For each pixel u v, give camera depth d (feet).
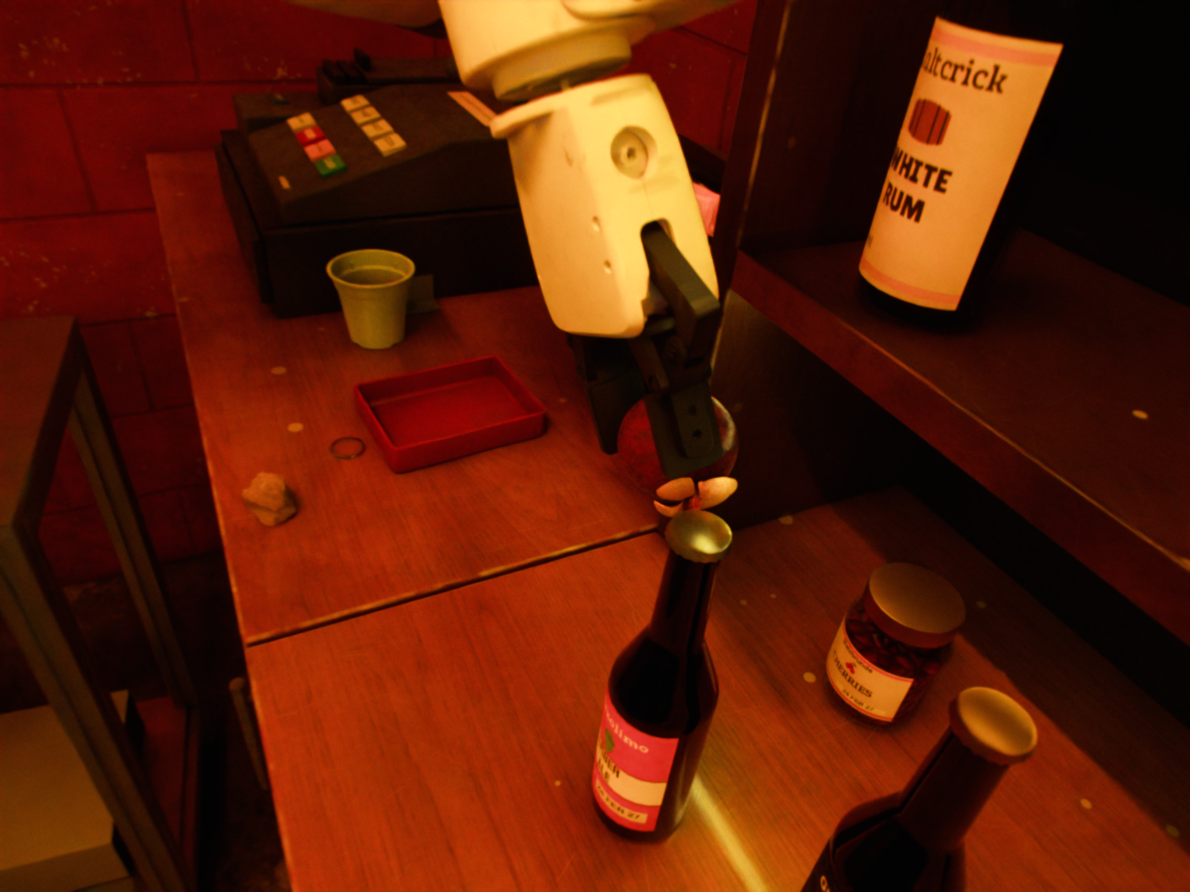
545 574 2.159
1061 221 1.965
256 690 1.798
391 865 1.525
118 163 4.404
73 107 4.169
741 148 1.635
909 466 2.573
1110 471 1.211
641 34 1.154
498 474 2.473
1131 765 1.854
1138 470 1.220
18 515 2.360
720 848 1.610
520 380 2.722
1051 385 1.404
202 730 4.602
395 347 3.004
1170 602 1.057
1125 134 1.794
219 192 4.014
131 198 4.531
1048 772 1.819
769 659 2.001
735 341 1.885
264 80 4.486
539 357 3.044
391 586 2.075
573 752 1.748
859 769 1.780
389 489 2.371
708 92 3.162
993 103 1.262
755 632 2.066
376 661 1.888
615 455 2.604
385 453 2.442
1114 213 1.850
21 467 2.493
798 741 1.822
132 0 4.022
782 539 2.358
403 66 3.716
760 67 1.535
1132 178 1.800
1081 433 1.288
